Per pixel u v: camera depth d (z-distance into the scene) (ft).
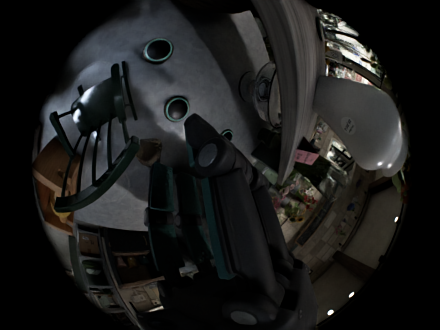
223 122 0.804
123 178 0.507
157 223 0.210
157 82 0.370
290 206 4.987
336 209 4.154
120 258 1.715
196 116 0.218
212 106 0.661
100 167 0.362
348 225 3.147
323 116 0.372
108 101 0.180
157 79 0.360
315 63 0.191
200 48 0.357
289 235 5.101
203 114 0.658
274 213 0.168
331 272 1.971
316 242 4.025
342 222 3.539
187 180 0.365
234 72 0.578
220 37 0.346
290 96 0.262
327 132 6.086
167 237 0.197
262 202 0.178
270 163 1.216
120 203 0.553
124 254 1.940
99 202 0.411
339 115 0.262
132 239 2.697
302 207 5.442
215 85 0.574
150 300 1.193
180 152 0.714
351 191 3.854
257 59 0.584
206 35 0.305
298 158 0.726
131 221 0.695
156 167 0.289
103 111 0.183
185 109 0.536
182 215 0.278
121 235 2.400
